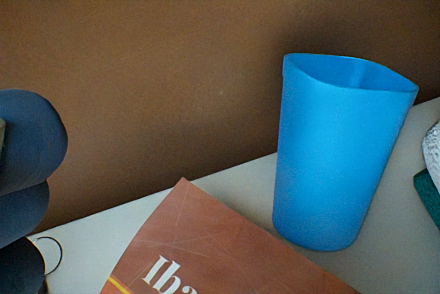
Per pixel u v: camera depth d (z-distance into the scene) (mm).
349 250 404
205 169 462
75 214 453
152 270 340
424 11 406
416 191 422
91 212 457
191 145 435
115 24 335
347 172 354
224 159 460
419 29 418
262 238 343
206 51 372
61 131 90
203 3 344
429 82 468
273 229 417
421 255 398
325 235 370
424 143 378
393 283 390
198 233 351
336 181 355
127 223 430
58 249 424
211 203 358
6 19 312
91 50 344
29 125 84
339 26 391
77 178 423
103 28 335
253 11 359
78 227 431
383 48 421
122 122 395
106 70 358
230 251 343
